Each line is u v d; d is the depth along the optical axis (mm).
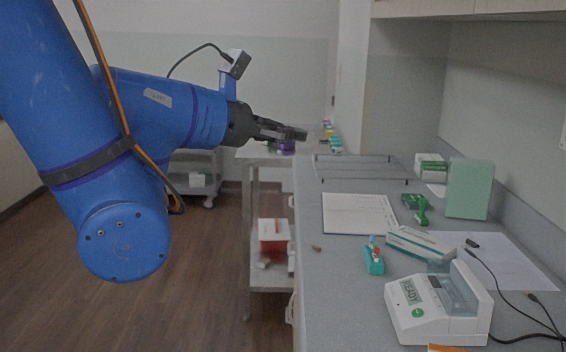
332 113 3920
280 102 3883
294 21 3690
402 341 812
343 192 1563
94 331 2228
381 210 1402
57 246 3029
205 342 2179
